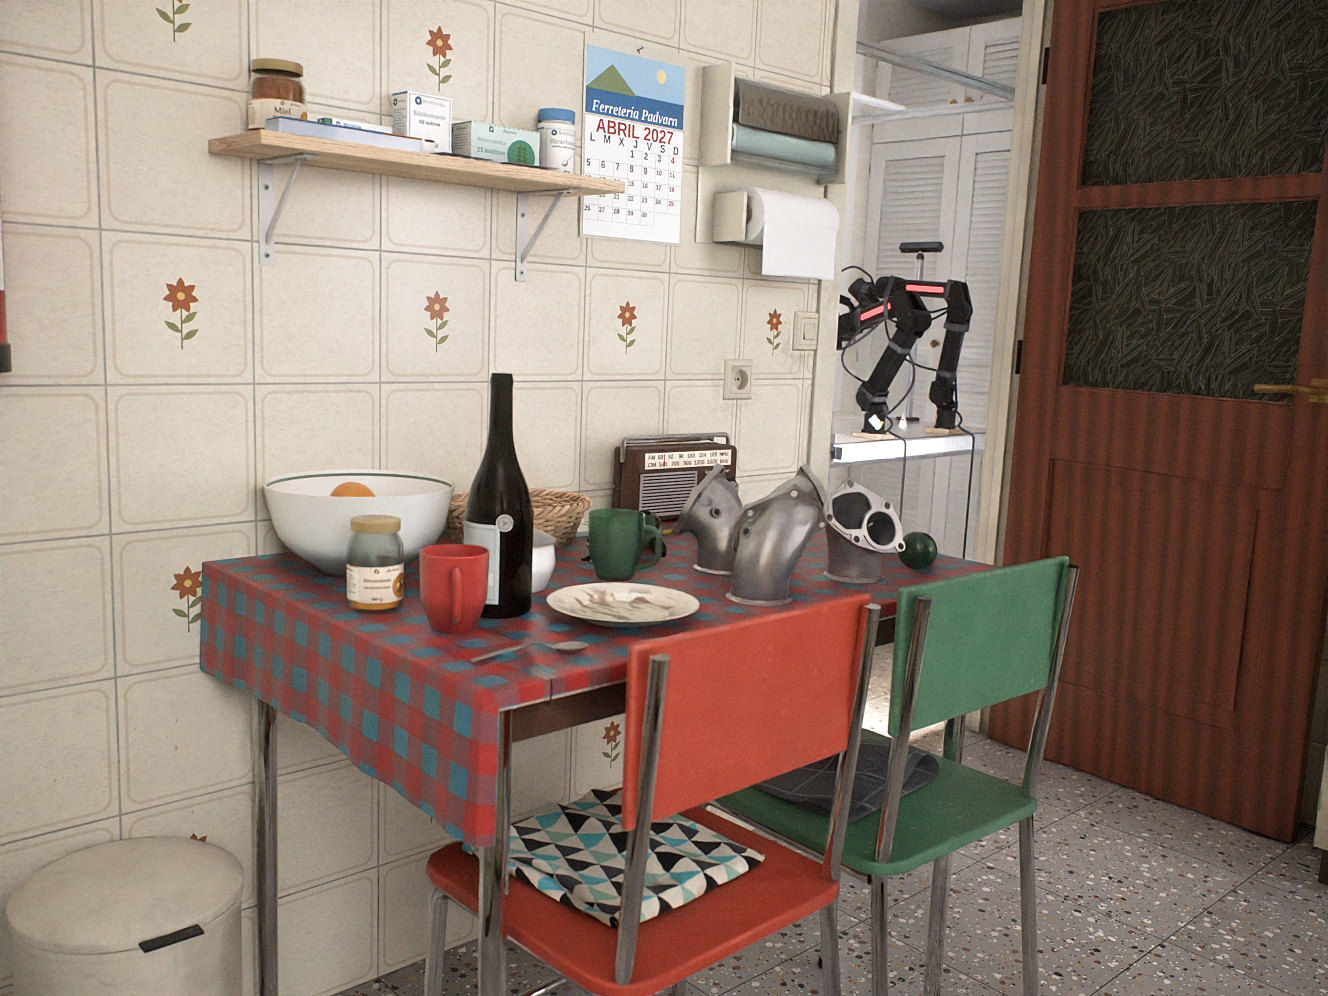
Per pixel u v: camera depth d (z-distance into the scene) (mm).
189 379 1598
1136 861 2504
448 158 1628
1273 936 2216
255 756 1669
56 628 1529
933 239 4785
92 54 1459
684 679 1158
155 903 1411
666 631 1377
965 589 1477
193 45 1538
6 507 1467
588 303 2048
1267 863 2523
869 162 4990
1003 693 1575
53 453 1495
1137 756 2866
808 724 1313
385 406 1807
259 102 1537
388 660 1258
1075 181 2881
